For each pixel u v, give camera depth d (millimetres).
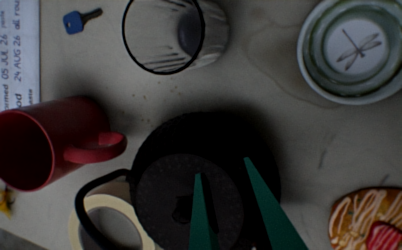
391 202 318
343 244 339
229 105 355
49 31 400
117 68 384
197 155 286
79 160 323
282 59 330
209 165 284
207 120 311
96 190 406
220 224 293
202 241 148
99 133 381
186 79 363
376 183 329
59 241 467
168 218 307
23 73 422
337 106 325
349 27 300
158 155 306
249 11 330
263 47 333
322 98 327
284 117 342
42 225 470
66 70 405
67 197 446
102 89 396
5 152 357
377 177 328
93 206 388
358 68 305
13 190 472
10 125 357
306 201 353
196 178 179
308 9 314
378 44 296
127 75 383
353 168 333
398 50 291
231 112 356
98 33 382
